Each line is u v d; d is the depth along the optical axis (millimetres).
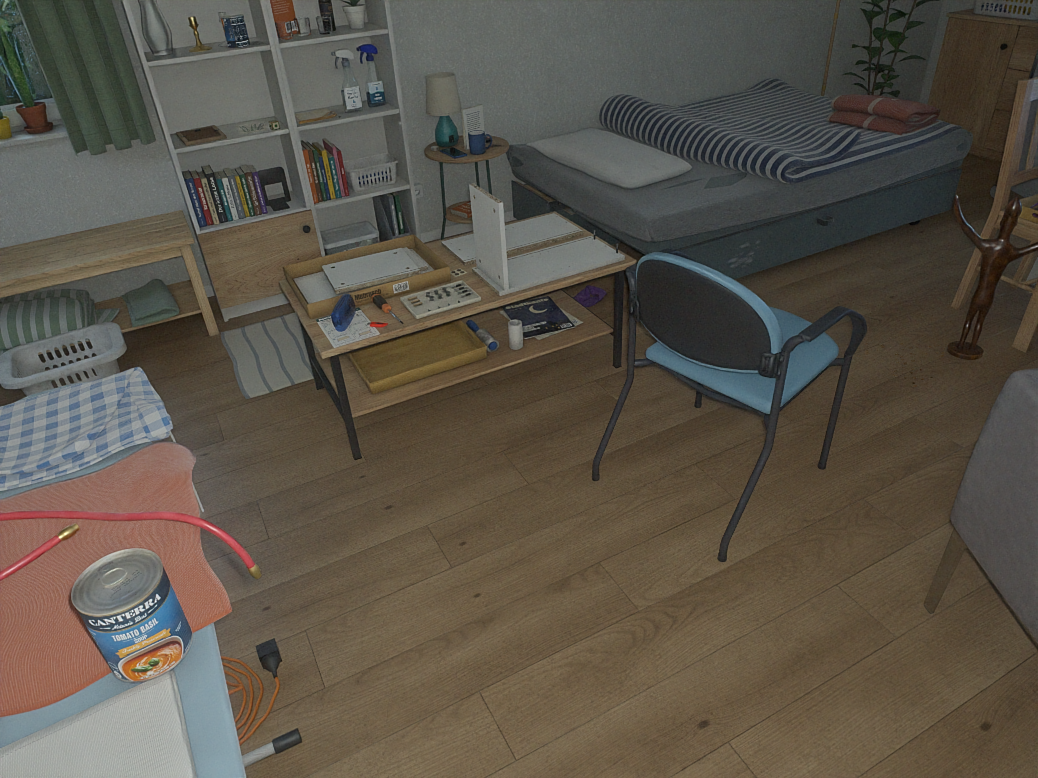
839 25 4607
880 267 3435
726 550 1992
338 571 2067
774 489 2242
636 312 2052
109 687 774
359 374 2590
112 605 724
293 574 2067
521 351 2681
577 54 3871
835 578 1948
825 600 1891
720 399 2057
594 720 1656
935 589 1801
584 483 2313
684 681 1724
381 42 3196
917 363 2760
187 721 736
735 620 1856
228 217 3178
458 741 1633
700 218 2994
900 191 3530
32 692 772
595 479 2313
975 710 1621
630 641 1823
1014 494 1454
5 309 2931
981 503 1564
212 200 3109
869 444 2390
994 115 4453
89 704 758
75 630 838
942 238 3661
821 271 3433
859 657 1749
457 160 3407
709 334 1831
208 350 3143
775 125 3553
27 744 719
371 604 1965
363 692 1747
